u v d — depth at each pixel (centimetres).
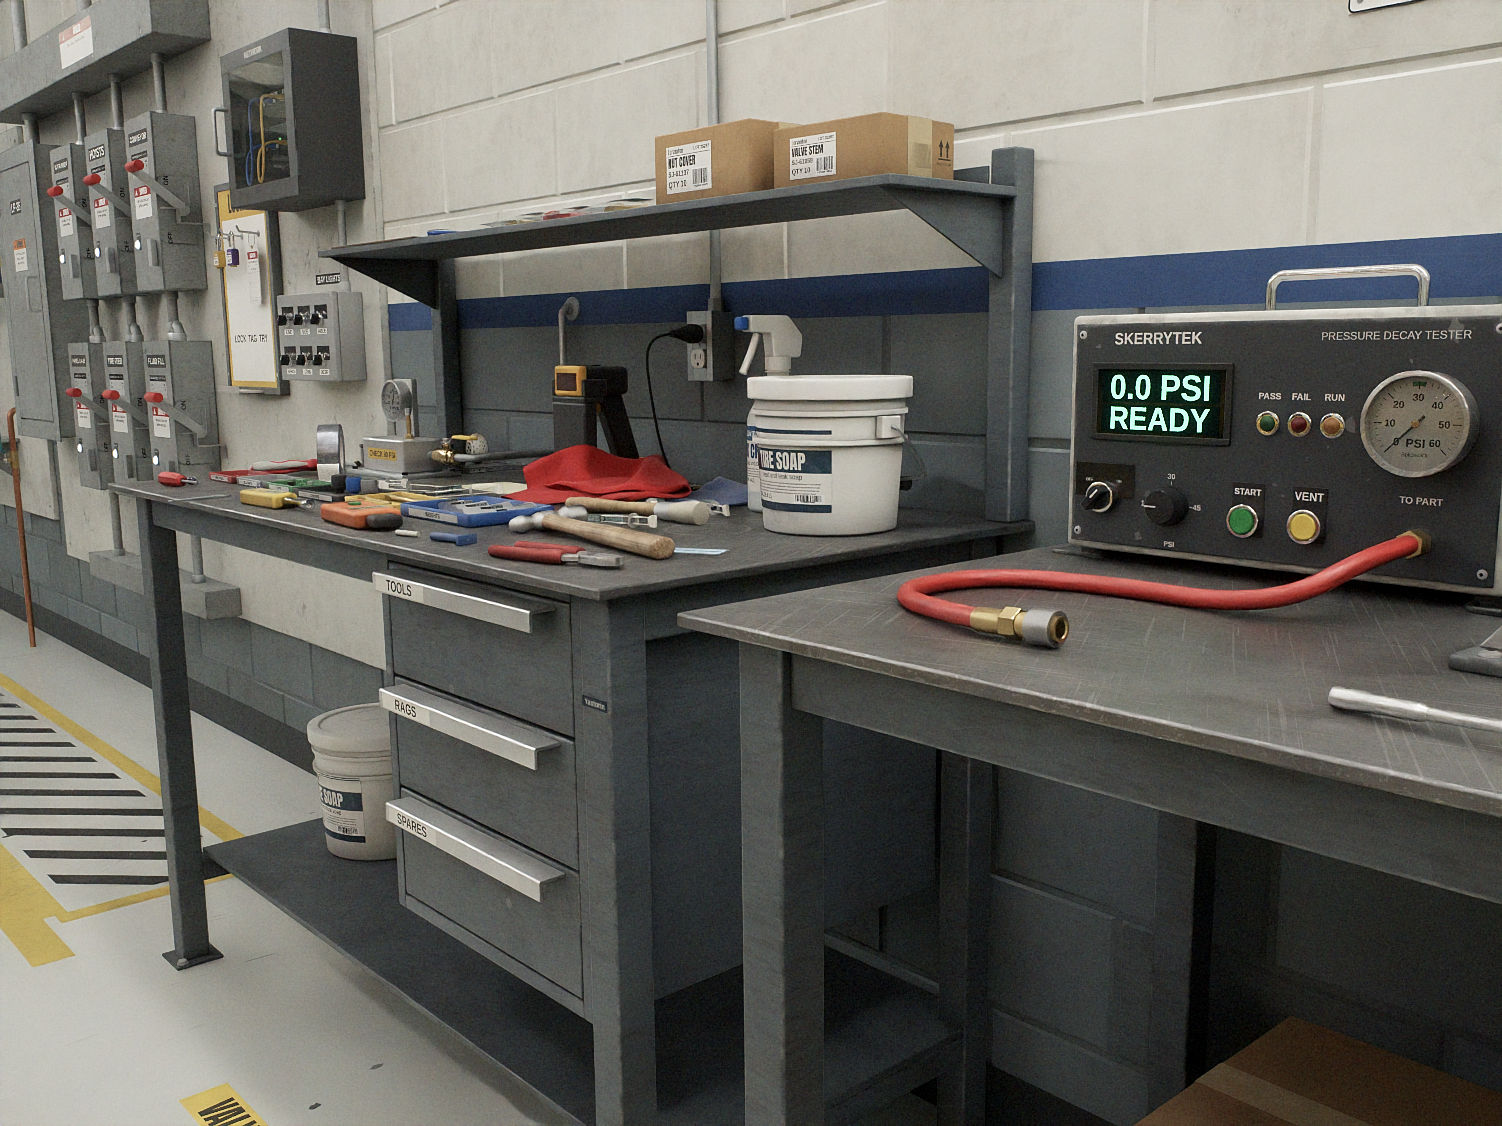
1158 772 81.8
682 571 139.9
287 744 373.9
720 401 220.0
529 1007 192.3
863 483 162.9
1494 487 102.6
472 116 265.6
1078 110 164.1
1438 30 132.9
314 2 305.5
